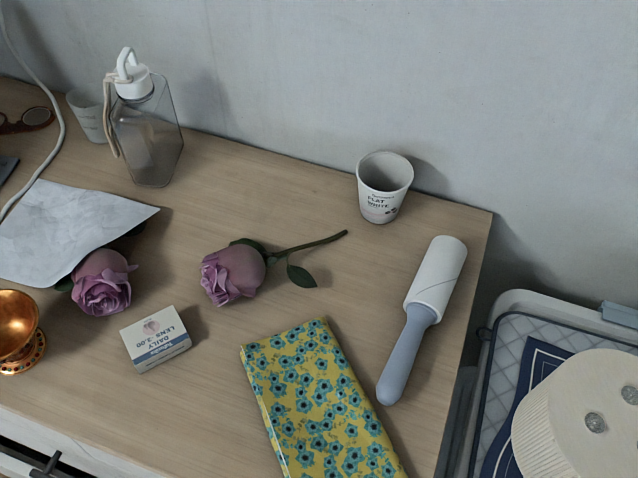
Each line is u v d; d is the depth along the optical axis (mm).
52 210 729
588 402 537
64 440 687
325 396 577
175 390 591
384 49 627
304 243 708
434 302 610
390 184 736
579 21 531
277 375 587
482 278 881
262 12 646
